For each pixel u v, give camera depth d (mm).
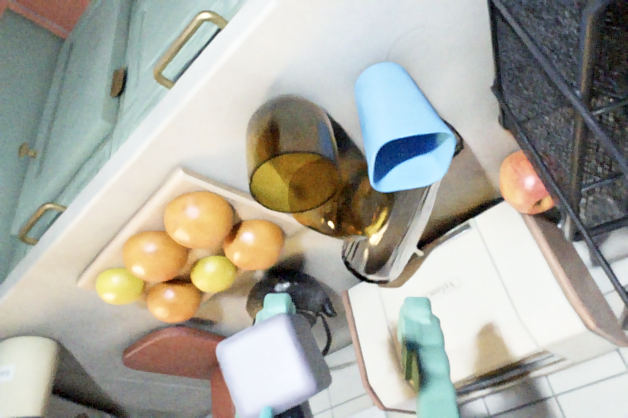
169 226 476
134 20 825
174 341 740
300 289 630
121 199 492
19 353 677
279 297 272
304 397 122
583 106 248
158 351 761
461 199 589
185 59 576
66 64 1052
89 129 688
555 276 504
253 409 124
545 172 358
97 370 840
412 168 396
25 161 990
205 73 391
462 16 381
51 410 845
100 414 972
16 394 647
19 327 673
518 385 685
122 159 465
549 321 499
